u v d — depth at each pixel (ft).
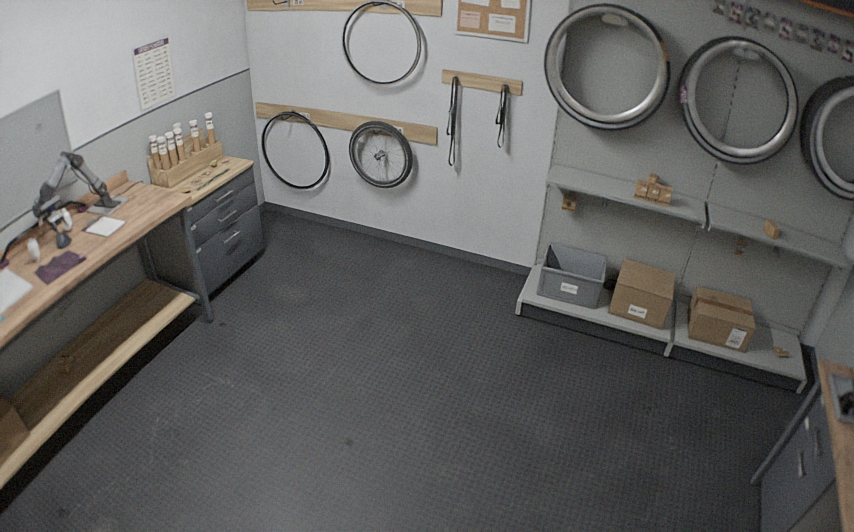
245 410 8.988
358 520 7.359
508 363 10.086
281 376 9.694
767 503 6.669
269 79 12.415
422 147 11.754
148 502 7.281
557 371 9.910
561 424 8.866
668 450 8.299
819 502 5.135
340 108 12.067
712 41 7.611
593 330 10.623
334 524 7.285
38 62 6.992
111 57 8.524
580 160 10.255
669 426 8.729
